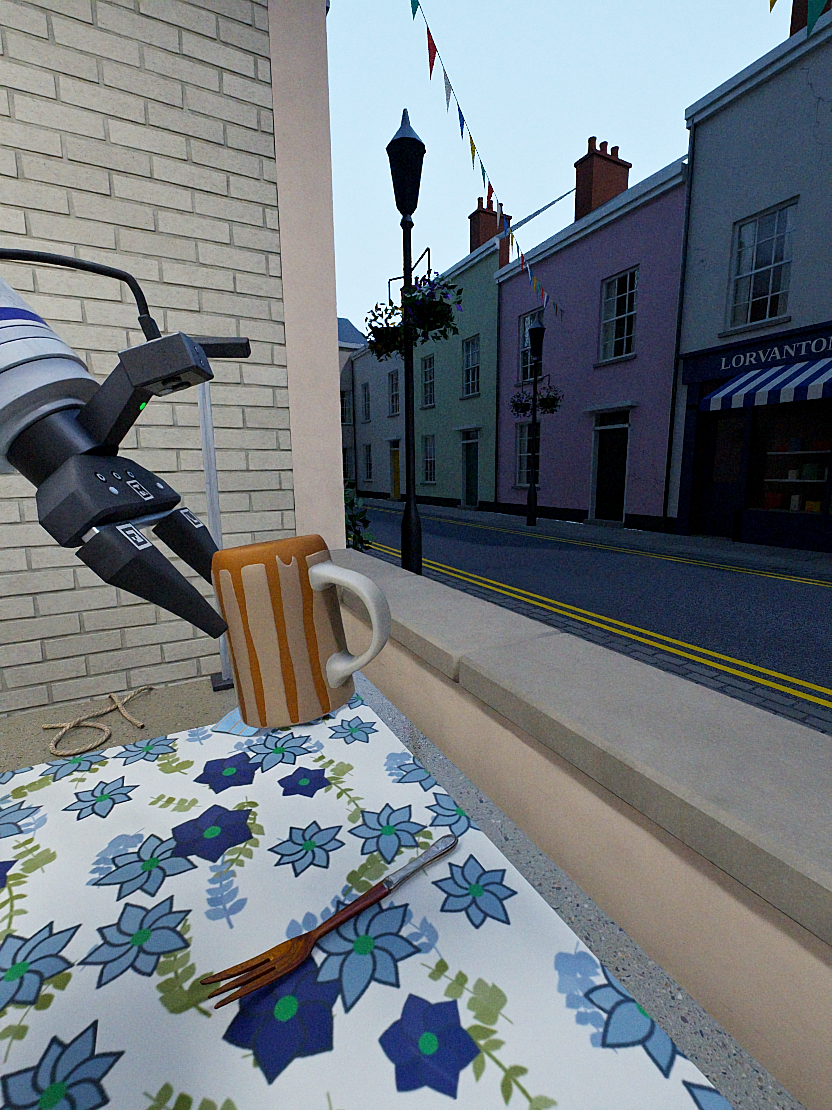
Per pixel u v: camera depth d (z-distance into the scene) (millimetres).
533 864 513
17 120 1341
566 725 608
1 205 1353
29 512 1484
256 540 1812
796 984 417
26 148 1356
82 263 292
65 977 400
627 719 608
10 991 389
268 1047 350
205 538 383
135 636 1673
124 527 284
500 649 850
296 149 1674
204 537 382
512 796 766
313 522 1902
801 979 413
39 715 842
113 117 1437
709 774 496
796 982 417
